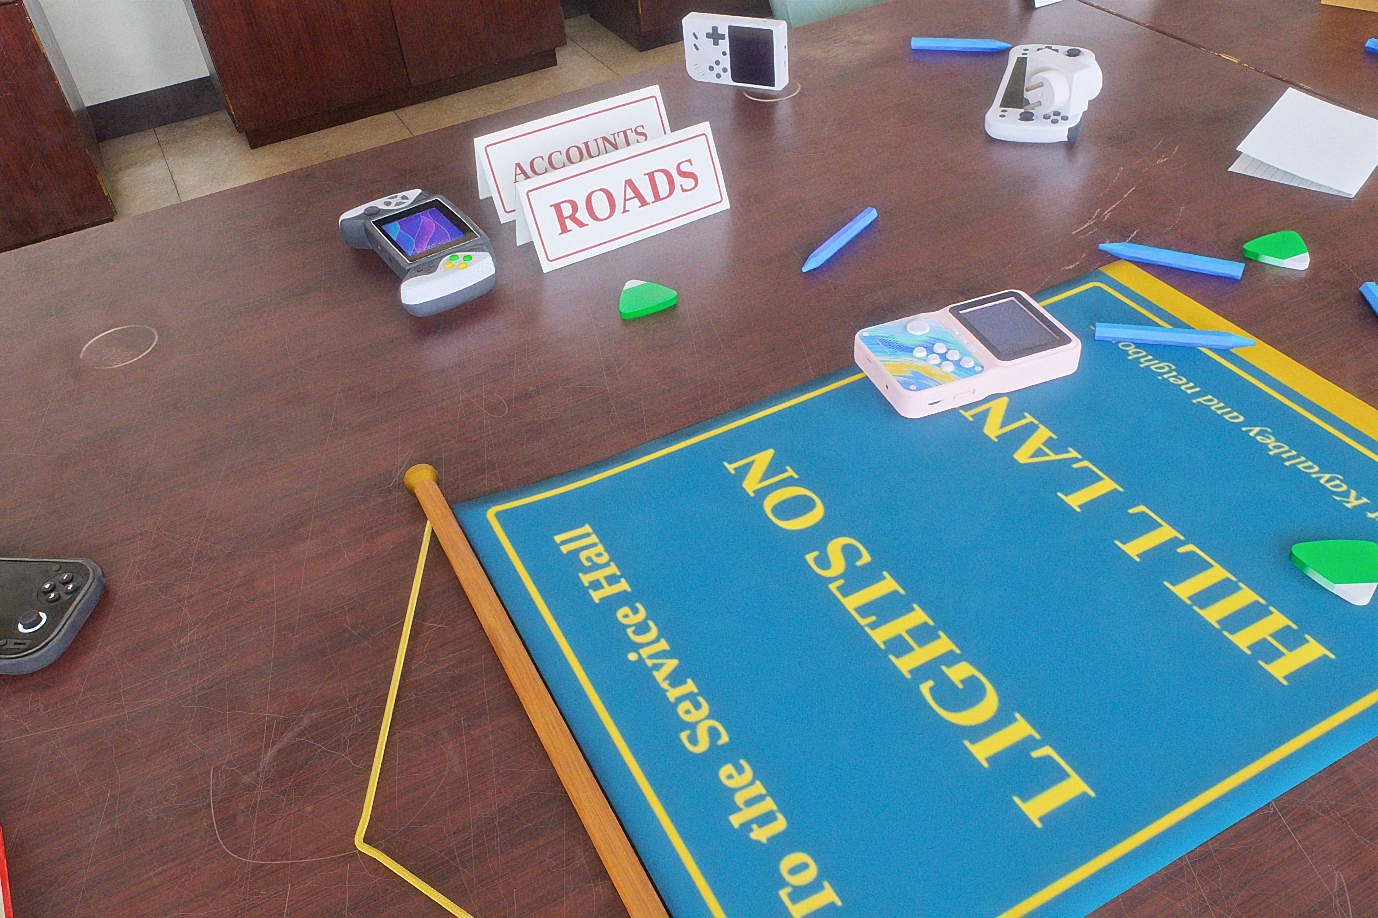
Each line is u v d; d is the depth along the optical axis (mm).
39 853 611
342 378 920
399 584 739
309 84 2999
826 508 757
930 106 1203
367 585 741
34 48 2448
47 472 860
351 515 794
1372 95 1137
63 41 3041
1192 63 1228
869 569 713
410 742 644
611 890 567
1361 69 1182
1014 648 657
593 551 742
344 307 1001
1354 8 1301
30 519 820
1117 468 762
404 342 951
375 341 956
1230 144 1086
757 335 915
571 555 739
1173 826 566
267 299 1022
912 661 656
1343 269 915
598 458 817
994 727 618
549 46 3239
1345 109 1095
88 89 3129
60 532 807
